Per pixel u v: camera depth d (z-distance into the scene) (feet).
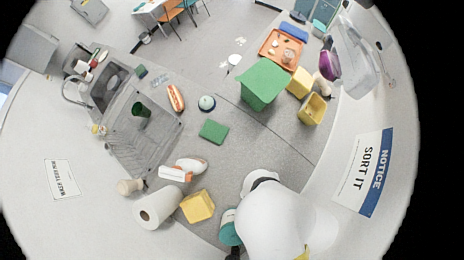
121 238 0.877
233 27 5.267
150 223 1.047
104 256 0.531
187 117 1.898
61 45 2.019
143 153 1.983
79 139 1.613
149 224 1.048
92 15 2.271
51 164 0.744
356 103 0.889
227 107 1.798
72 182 0.915
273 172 1.544
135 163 1.997
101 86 2.906
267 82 1.241
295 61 1.636
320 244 0.309
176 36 5.891
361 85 0.234
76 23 1.940
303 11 2.948
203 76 5.187
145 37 5.677
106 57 2.735
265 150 1.627
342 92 1.349
